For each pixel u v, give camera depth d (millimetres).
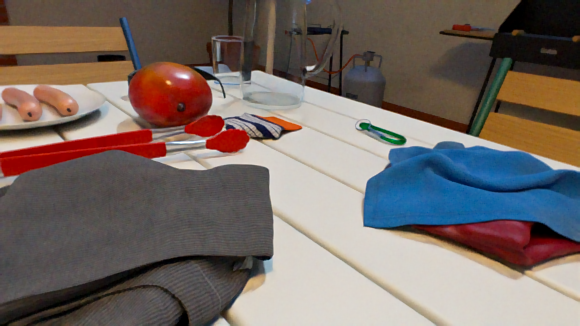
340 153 489
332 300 249
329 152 489
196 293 214
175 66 496
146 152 410
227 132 450
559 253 304
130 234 247
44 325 208
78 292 211
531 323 245
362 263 287
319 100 735
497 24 2585
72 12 3429
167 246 231
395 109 3295
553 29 2263
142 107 485
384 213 341
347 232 324
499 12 2562
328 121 613
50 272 224
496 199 326
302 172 428
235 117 581
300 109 667
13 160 354
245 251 247
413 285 269
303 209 353
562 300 267
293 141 517
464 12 2724
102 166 320
